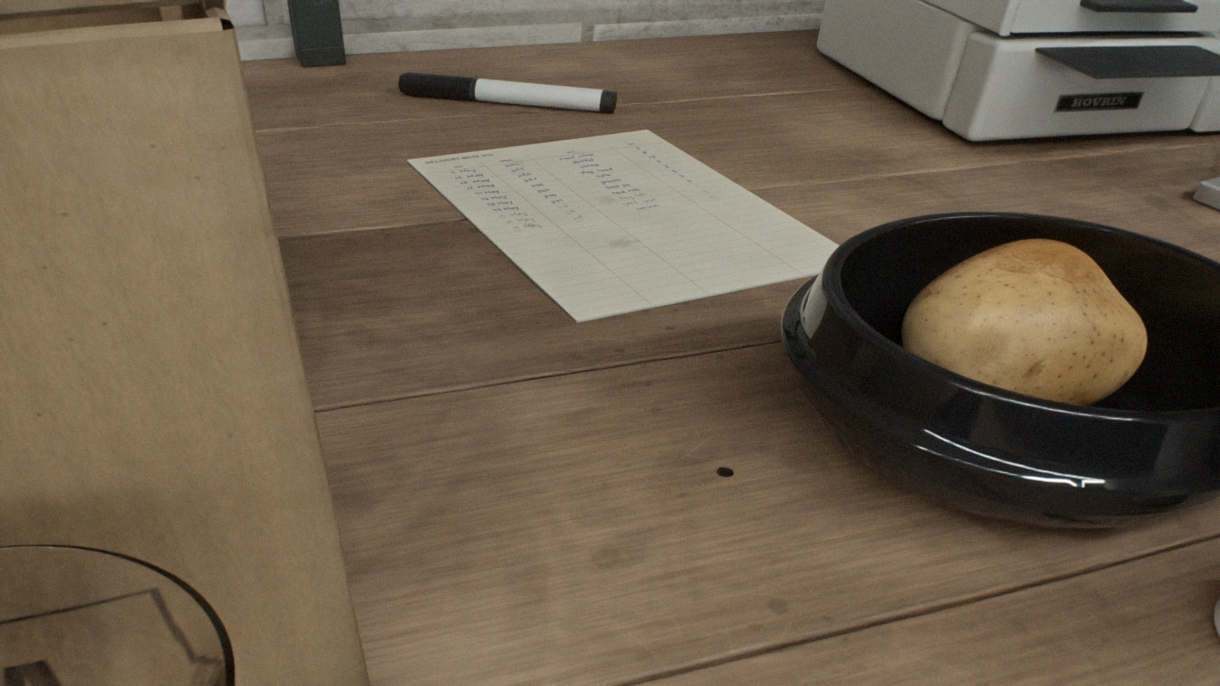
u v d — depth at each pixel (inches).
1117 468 11.23
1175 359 15.04
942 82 25.37
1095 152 25.29
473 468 13.94
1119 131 25.78
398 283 18.29
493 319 17.35
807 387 13.48
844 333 12.50
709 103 27.35
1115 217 21.95
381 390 15.44
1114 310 13.82
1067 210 22.16
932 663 11.36
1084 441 11.10
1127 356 13.80
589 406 15.28
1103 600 12.26
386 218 20.56
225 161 5.50
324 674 9.03
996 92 23.92
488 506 13.29
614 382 15.85
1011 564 12.75
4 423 6.13
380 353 16.31
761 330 17.37
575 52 30.88
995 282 13.85
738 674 11.13
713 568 12.49
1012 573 12.62
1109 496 11.51
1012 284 13.77
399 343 16.59
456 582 12.14
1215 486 11.31
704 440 14.67
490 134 24.78
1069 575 12.74
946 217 15.17
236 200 5.68
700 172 23.09
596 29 32.01
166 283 5.87
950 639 11.67
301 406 6.86
